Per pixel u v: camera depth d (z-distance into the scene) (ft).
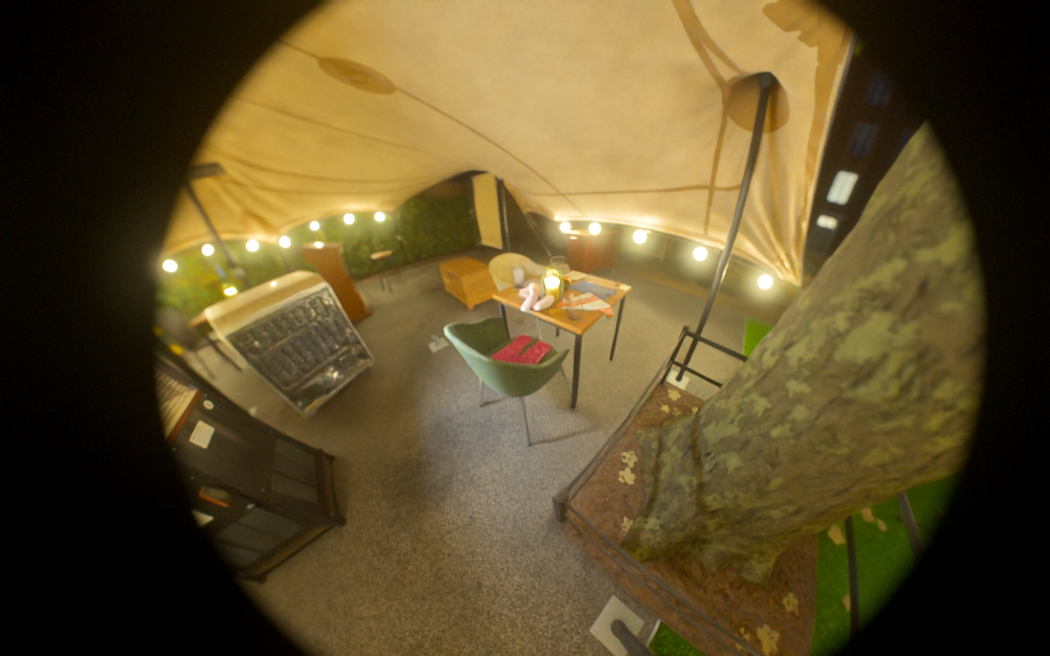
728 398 2.257
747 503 1.690
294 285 3.265
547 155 4.672
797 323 1.484
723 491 1.878
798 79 1.315
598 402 4.956
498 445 3.958
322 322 3.934
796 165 2.365
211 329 5.729
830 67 0.984
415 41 1.675
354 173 6.701
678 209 5.088
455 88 2.685
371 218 10.604
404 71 2.230
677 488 2.630
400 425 4.059
